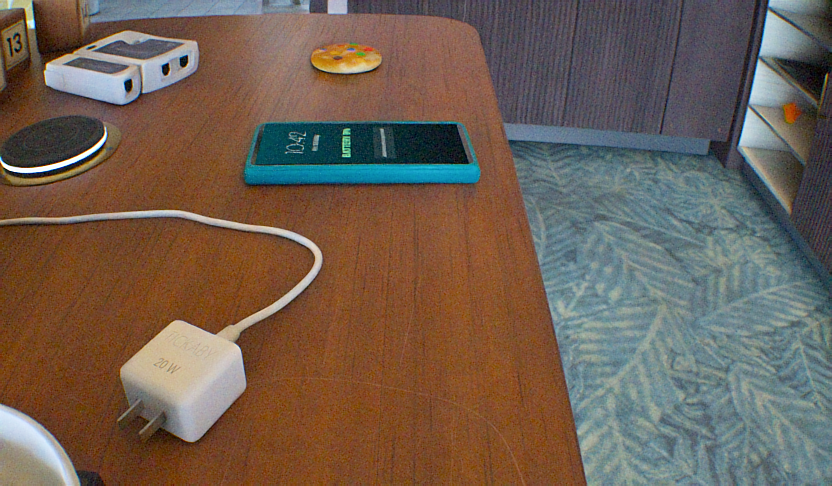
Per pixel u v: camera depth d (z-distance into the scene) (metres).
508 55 2.415
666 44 2.371
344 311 0.356
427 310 0.359
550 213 2.234
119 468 0.261
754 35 2.297
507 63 2.432
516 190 0.469
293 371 0.318
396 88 0.618
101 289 0.359
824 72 2.239
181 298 0.357
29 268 0.371
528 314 0.360
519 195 0.464
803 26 2.001
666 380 1.601
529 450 0.283
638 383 1.592
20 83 0.638
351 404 0.302
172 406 0.263
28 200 0.437
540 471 0.274
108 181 0.461
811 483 1.308
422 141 0.495
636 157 2.629
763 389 1.569
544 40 2.379
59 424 0.276
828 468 1.340
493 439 0.288
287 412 0.296
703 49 2.370
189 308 0.351
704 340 1.728
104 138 0.505
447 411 0.301
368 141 0.491
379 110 0.574
